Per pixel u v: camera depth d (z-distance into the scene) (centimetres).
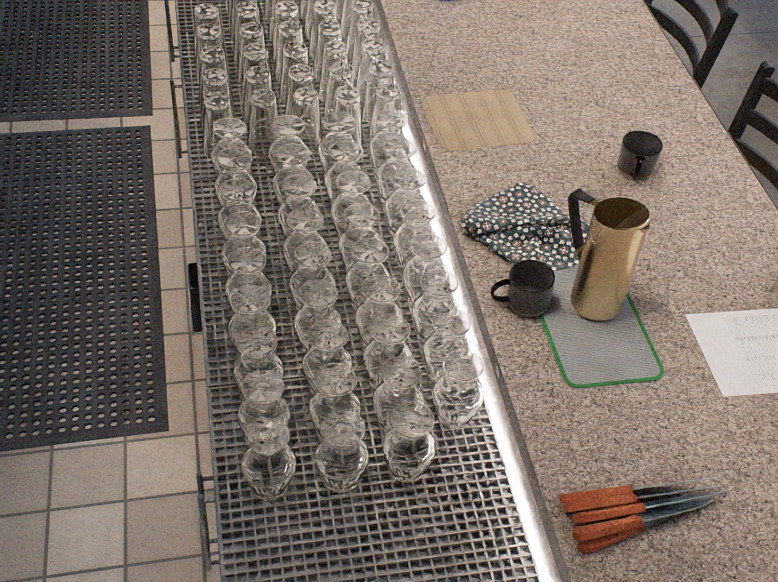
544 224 223.9
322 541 183.2
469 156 242.7
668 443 188.8
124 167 394.0
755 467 186.5
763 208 236.2
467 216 221.4
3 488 296.2
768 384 200.0
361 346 214.6
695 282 218.2
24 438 307.2
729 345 206.3
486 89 261.7
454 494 191.6
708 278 219.3
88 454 305.5
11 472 299.9
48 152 396.8
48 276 352.5
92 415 314.1
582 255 201.1
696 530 176.6
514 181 237.4
